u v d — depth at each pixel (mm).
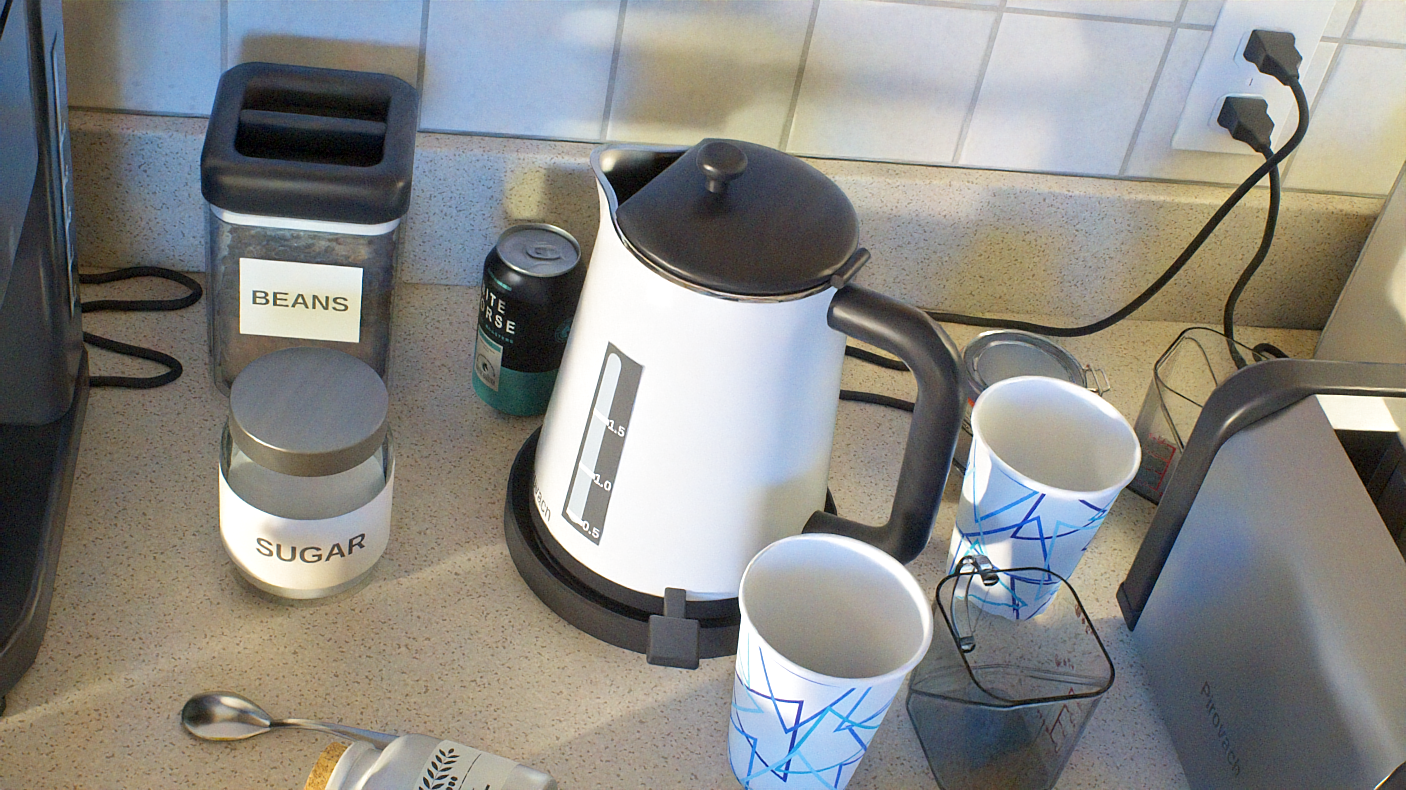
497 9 1027
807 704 811
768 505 898
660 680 921
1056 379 976
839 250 846
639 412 865
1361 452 870
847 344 1150
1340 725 774
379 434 877
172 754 839
